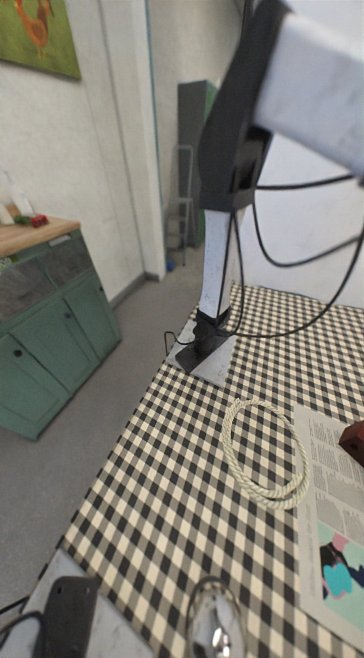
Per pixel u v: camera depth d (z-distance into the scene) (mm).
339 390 427
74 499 981
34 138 1093
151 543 268
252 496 295
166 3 1727
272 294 709
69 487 1016
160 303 2213
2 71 901
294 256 628
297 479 308
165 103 2096
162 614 228
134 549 265
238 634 195
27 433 1088
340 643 211
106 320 1479
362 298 616
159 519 285
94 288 1275
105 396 1382
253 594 237
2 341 846
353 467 326
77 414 1293
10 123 982
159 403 412
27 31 919
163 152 2293
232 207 223
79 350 1296
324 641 212
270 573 248
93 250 1683
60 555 255
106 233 1773
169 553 261
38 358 1026
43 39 988
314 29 131
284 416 388
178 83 2222
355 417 385
